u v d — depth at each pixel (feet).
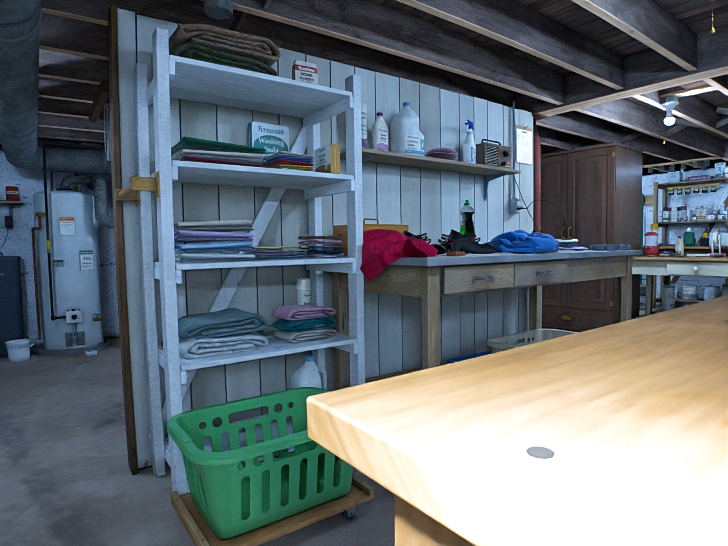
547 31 7.463
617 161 13.132
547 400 0.617
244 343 5.765
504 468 0.432
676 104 9.942
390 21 7.206
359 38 6.876
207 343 5.476
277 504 4.434
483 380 0.715
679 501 0.364
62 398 9.133
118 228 5.778
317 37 7.947
